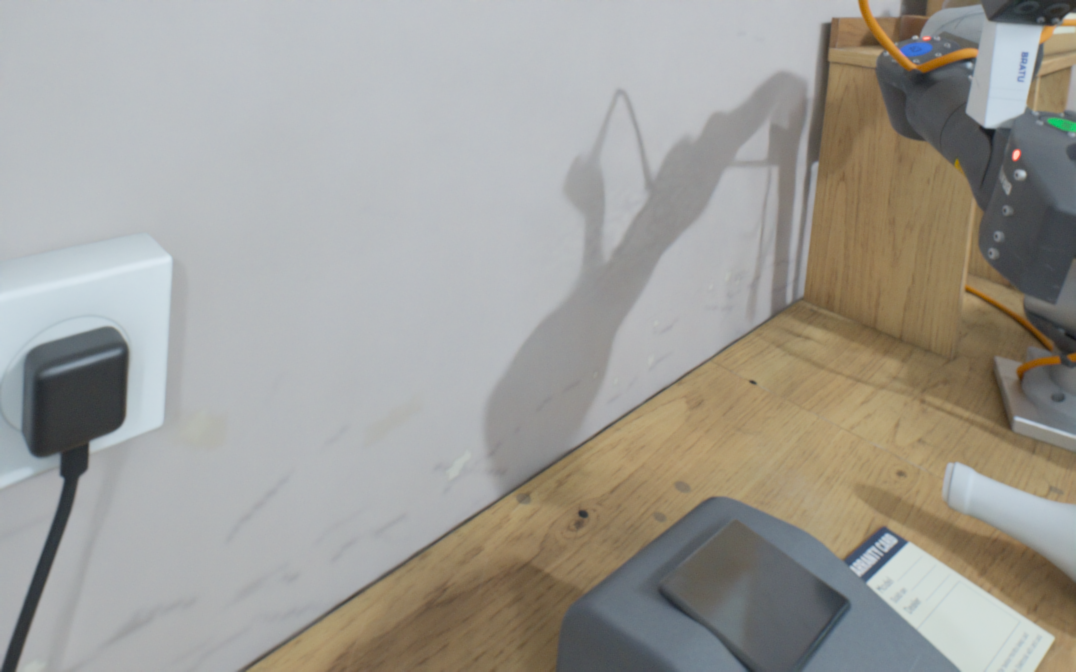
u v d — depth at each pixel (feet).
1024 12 1.464
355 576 1.600
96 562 1.200
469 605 1.557
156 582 1.277
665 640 1.073
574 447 2.145
